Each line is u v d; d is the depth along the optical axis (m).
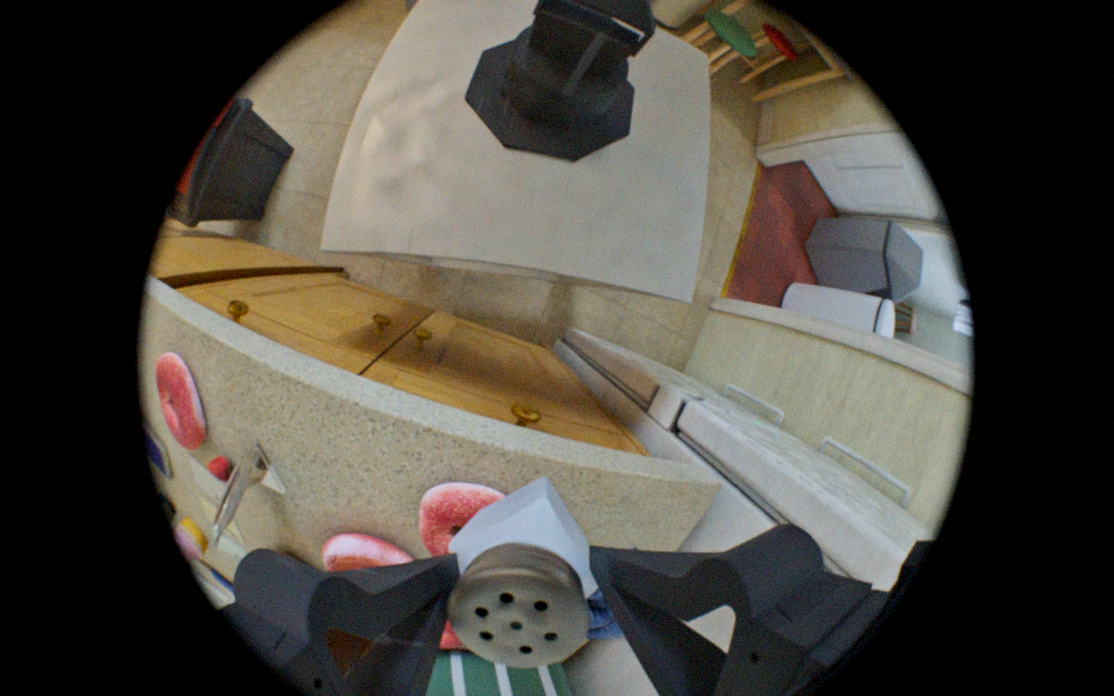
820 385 0.686
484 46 0.219
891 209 0.849
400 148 0.246
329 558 0.164
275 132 0.468
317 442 0.168
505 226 0.304
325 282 0.609
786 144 0.880
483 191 0.287
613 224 0.331
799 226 1.311
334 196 0.241
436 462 0.195
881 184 0.774
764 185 1.177
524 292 1.069
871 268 0.935
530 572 0.063
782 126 0.900
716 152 1.068
